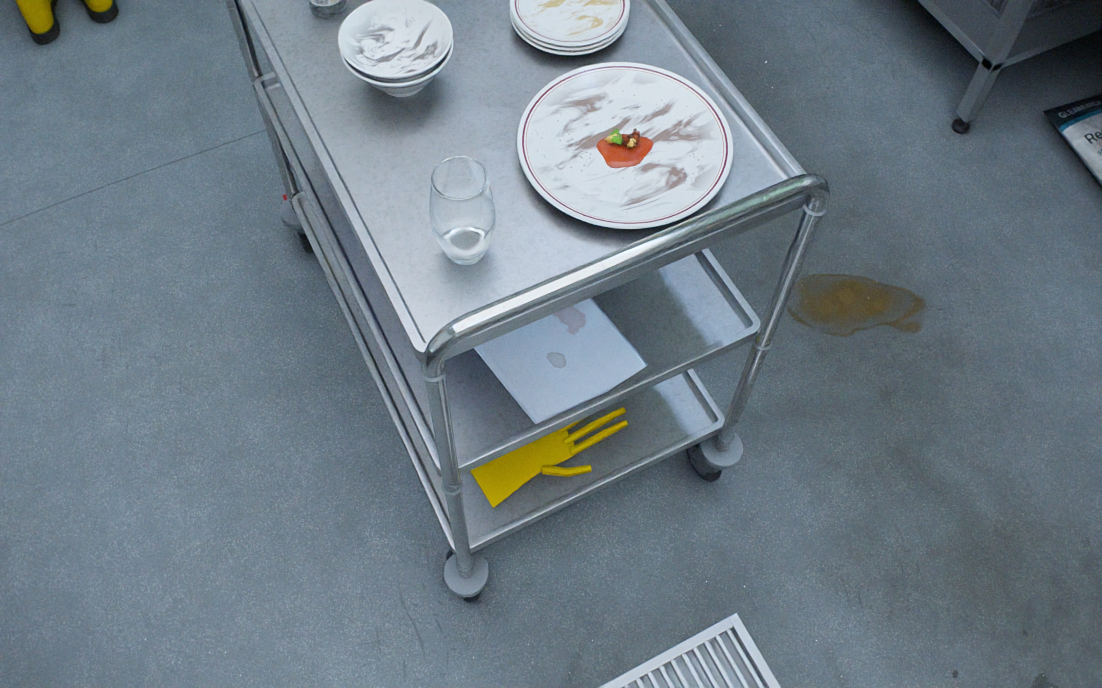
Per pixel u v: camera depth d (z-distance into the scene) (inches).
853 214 91.18
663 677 69.55
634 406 71.59
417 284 46.12
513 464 68.57
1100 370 82.67
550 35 53.44
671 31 55.09
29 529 74.37
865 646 70.50
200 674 69.02
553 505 66.68
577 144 50.39
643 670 69.51
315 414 79.77
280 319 84.51
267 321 84.39
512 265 46.76
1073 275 87.85
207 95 98.25
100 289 85.95
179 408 79.95
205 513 75.29
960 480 77.32
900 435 79.33
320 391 80.88
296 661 69.59
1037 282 87.38
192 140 95.10
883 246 89.27
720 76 52.39
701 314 60.63
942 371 82.49
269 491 76.27
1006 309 85.83
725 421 68.28
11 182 92.25
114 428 78.95
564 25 54.11
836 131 96.60
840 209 91.47
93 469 77.07
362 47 51.89
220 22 103.84
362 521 75.05
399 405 71.44
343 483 76.66
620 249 43.55
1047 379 82.17
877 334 84.34
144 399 80.35
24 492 75.95
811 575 73.21
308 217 80.41
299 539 74.27
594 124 51.12
